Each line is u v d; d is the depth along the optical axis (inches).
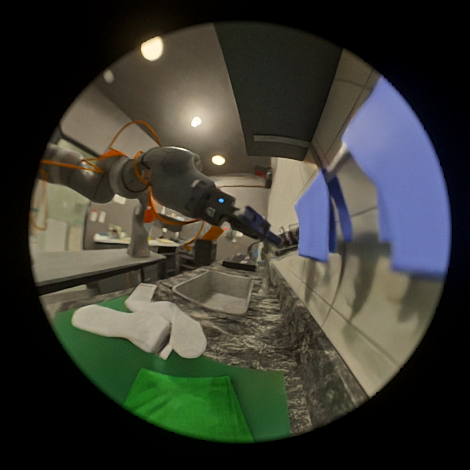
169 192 5.72
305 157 7.90
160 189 5.39
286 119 4.06
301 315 5.12
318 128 3.45
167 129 30.31
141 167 4.40
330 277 4.25
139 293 6.47
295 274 10.95
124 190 4.56
